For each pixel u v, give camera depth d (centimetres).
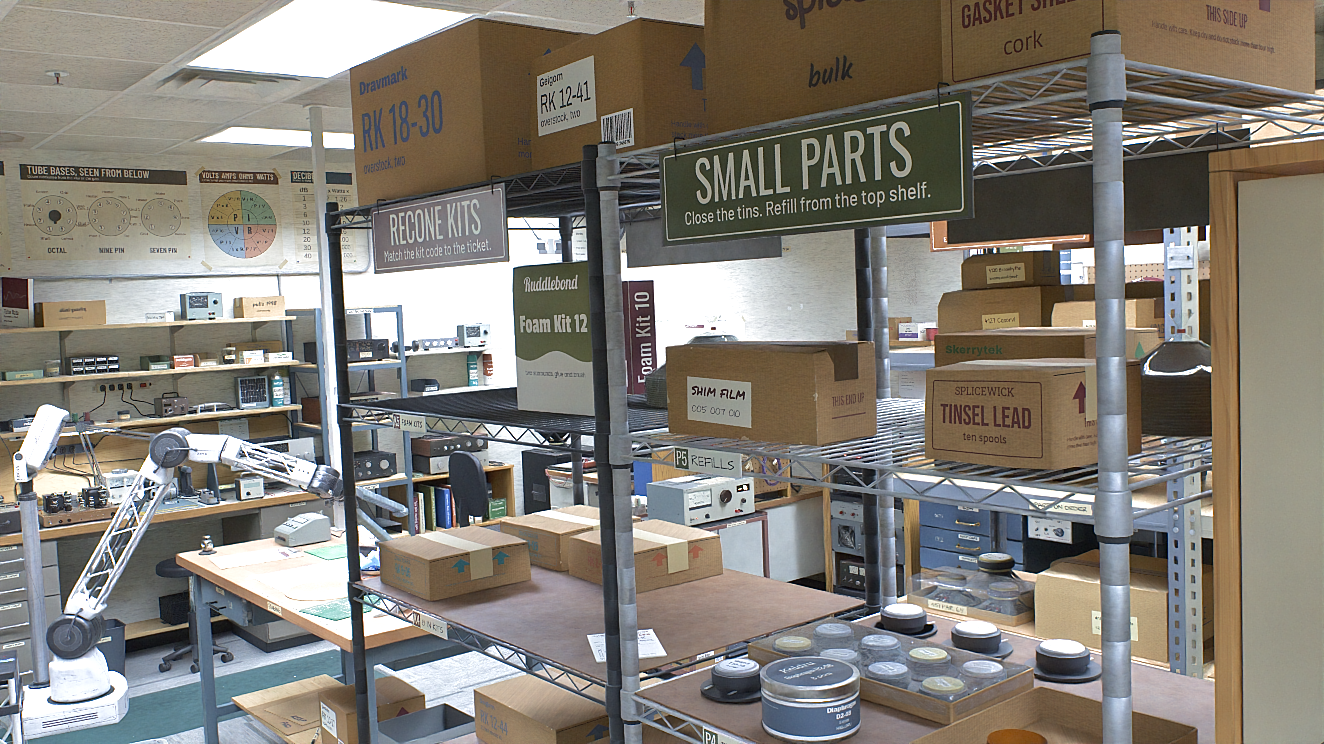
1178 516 263.9
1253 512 105.3
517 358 199.1
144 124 536.4
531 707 233.0
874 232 190.7
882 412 174.1
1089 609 285.9
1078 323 288.5
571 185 161.2
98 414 623.1
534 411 198.7
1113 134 98.7
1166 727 129.9
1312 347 100.3
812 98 143.3
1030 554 498.2
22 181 597.1
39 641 400.9
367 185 222.5
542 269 191.6
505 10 355.4
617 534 158.4
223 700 548.2
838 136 121.5
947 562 526.5
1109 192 99.0
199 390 656.5
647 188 203.8
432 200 191.5
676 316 771.5
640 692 159.0
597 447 160.1
